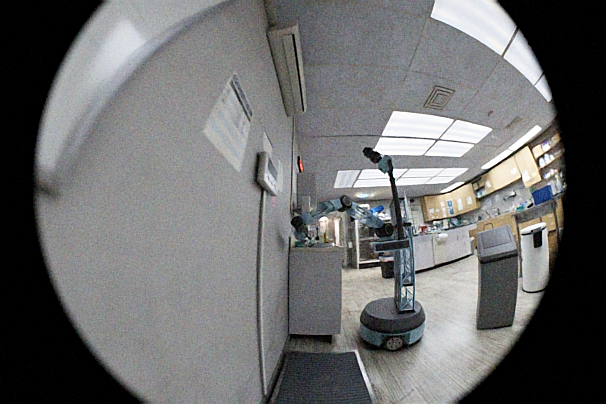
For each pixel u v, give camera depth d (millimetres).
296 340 999
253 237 586
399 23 755
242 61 473
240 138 504
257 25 565
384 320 814
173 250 210
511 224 1792
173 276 196
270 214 838
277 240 951
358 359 629
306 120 2073
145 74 136
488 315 379
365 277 3261
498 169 2482
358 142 2505
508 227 530
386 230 1214
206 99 310
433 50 877
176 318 168
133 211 143
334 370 553
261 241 630
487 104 1140
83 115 54
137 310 104
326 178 3956
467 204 3972
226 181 418
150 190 177
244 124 534
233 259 417
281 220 1095
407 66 1139
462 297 975
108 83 74
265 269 684
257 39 592
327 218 10141
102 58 53
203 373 154
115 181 116
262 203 693
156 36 118
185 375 113
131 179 143
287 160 1437
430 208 5148
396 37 889
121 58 80
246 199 548
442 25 599
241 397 207
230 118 432
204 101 303
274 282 805
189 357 149
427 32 737
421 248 2824
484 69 742
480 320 416
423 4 512
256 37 576
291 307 1098
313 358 696
